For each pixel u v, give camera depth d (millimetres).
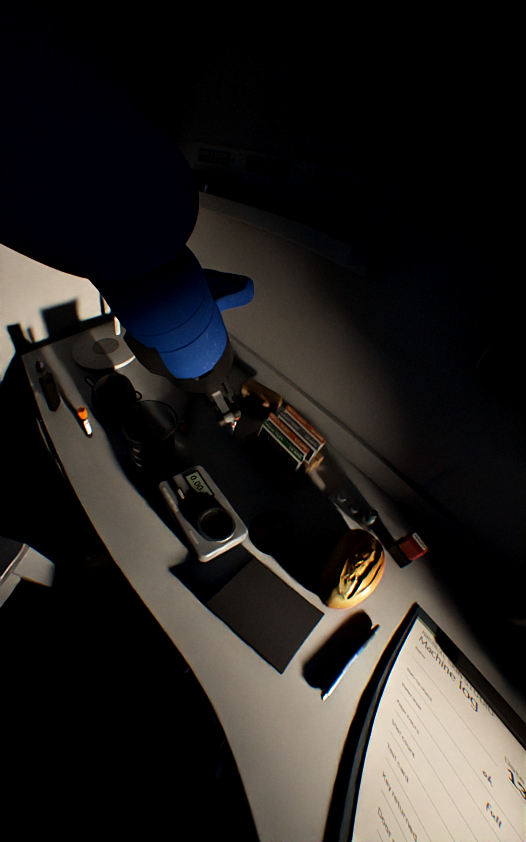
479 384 383
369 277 453
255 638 349
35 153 66
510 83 262
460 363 396
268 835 263
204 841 725
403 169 332
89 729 781
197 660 326
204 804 747
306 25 354
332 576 393
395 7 298
